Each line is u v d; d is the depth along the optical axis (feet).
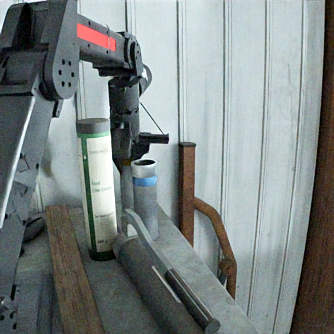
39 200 2.584
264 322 3.744
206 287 1.679
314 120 3.177
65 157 2.576
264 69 2.890
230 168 3.041
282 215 3.376
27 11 1.287
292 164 3.247
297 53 2.951
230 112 2.887
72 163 2.605
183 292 1.234
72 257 1.771
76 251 1.830
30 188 1.118
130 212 1.778
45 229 2.297
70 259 1.752
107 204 1.845
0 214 0.992
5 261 1.008
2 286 1.004
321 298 3.452
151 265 1.556
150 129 2.724
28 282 1.589
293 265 3.627
